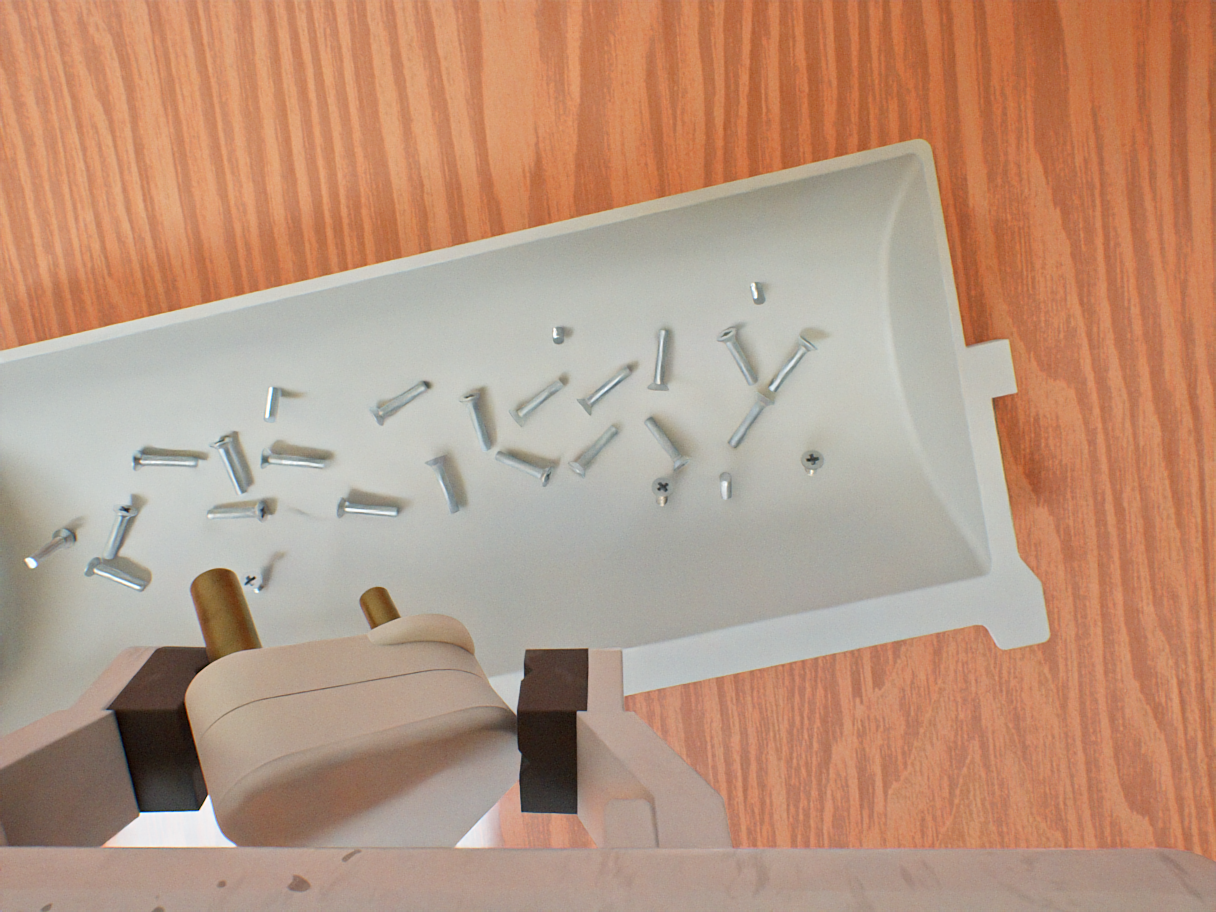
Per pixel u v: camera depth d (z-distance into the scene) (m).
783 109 0.290
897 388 0.292
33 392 0.267
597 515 0.292
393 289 0.248
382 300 0.253
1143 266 0.291
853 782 0.312
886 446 0.288
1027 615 0.246
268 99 0.295
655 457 0.296
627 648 0.250
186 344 0.256
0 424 0.281
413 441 0.300
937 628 0.247
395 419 0.298
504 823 0.317
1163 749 0.307
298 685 0.114
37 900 0.075
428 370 0.289
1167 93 0.286
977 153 0.289
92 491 0.304
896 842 0.313
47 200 0.300
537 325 0.281
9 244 0.302
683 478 0.293
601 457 0.298
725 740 0.312
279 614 0.290
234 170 0.297
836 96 0.289
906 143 0.231
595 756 0.110
